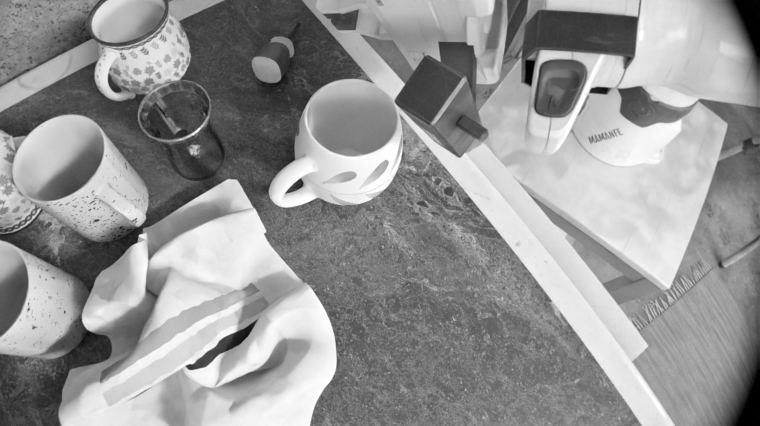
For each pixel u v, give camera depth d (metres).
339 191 0.354
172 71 0.427
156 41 0.396
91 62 0.495
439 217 0.399
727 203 1.272
